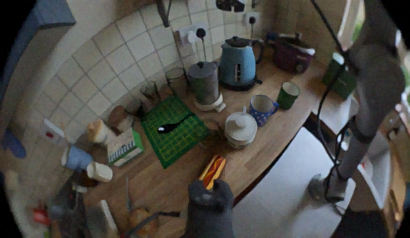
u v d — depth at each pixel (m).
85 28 0.189
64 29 0.108
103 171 0.361
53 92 0.212
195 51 0.575
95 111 0.424
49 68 0.153
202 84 0.386
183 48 0.523
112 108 0.485
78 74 0.274
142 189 0.370
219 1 0.159
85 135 0.441
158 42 0.428
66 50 0.181
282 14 0.591
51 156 0.297
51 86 0.193
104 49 0.297
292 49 0.443
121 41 0.324
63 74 0.219
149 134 0.480
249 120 0.341
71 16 0.104
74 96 0.306
